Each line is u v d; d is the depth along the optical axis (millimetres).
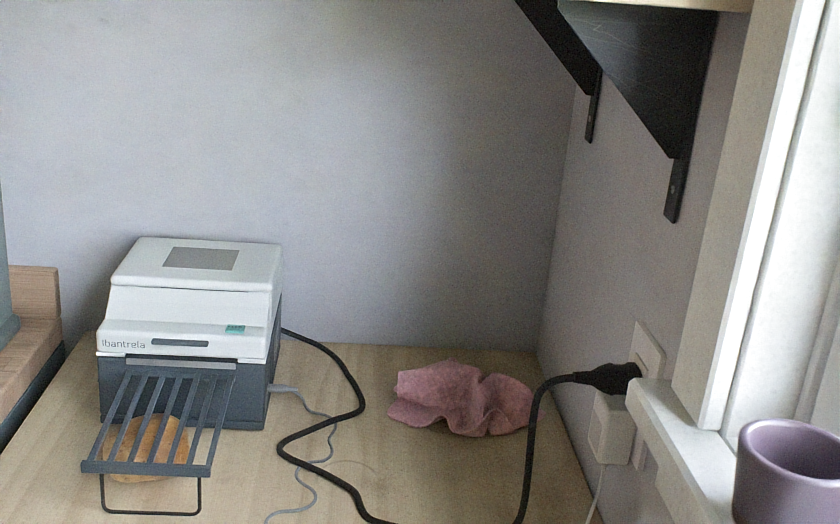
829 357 564
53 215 1091
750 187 545
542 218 1120
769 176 536
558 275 1093
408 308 1159
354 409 1010
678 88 678
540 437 984
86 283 1126
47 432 918
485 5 1019
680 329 690
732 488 542
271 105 1052
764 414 594
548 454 953
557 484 902
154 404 861
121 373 914
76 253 1111
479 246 1130
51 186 1077
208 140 1064
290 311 1153
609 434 759
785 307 564
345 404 1019
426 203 1106
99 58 1023
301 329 1163
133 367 912
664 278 730
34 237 1100
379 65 1040
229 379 909
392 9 1016
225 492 846
